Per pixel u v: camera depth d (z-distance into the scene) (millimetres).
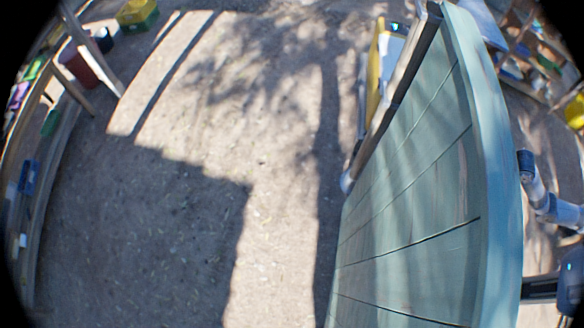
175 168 1797
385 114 968
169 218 1687
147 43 2240
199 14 2357
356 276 908
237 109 1946
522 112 2044
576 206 555
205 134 1880
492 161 256
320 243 1653
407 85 785
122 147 1855
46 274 1488
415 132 546
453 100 369
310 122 1913
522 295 1002
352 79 2046
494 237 229
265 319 1503
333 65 2090
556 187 1787
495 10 2718
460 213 320
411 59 683
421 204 466
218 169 1796
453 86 368
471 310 240
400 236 551
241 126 1900
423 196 463
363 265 839
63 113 1712
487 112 277
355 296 854
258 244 1647
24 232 1356
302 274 1594
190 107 1957
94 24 2511
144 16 2125
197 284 1559
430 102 471
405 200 559
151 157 1825
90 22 2552
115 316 1450
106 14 2566
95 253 1585
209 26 2277
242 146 1850
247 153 1834
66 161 1821
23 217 1397
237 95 1987
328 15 2321
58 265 1526
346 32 2237
